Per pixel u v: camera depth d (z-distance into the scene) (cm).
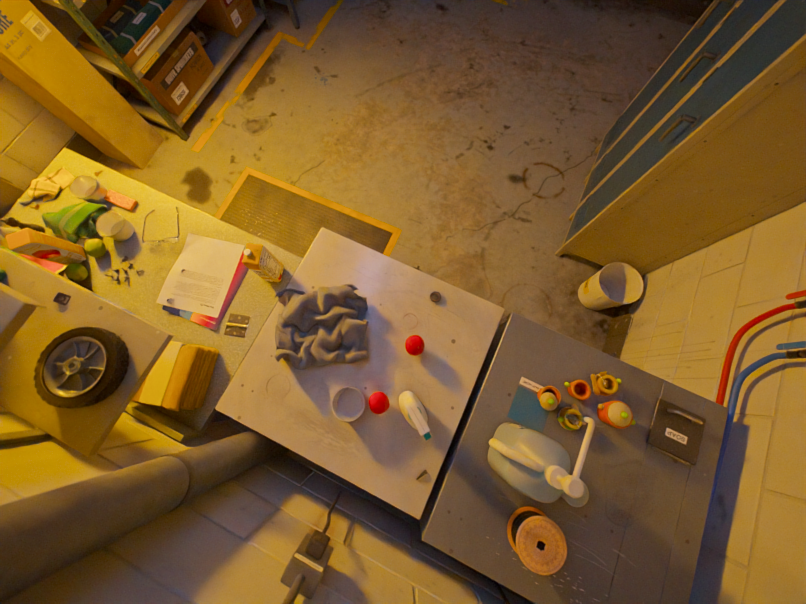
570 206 228.3
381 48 265.3
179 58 219.3
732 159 115.8
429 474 97.1
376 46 265.9
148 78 209.5
